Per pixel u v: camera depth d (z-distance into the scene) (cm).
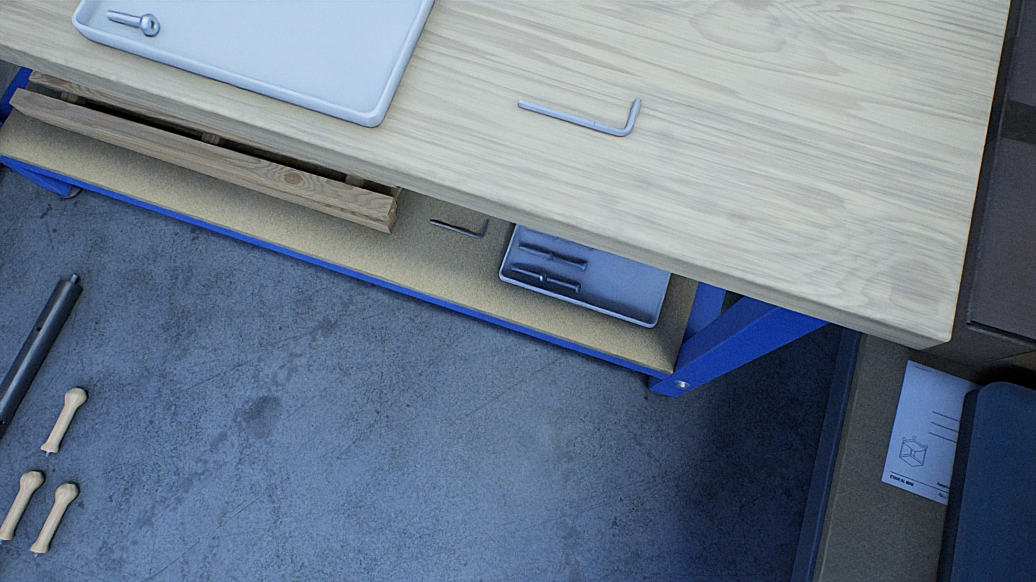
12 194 108.0
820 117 42.0
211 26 43.5
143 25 42.2
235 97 42.5
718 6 44.2
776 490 95.4
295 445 97.3
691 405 98.7
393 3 44.0
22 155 90.0
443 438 97.5
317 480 95.9
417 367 100.3
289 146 43.6
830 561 72.3
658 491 95.4
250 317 102.5
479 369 100.2
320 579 92.4
